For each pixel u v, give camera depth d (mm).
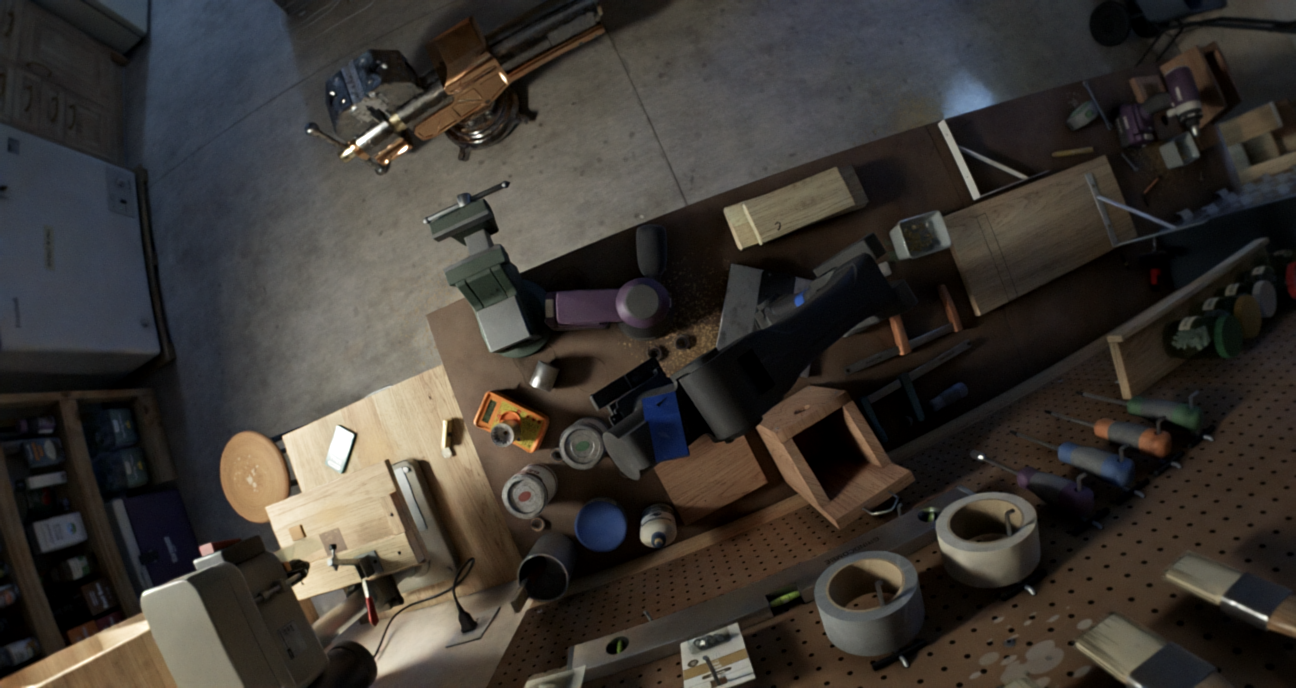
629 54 1867
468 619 877
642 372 585
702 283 938
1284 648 163
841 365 930
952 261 930
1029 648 310
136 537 1525
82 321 1405
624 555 929
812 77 1852
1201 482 347
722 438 411
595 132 1861
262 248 1879
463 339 944
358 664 701
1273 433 325
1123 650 224
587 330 940
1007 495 442
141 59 1931
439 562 1078
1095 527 396
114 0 1639
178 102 1913
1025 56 1838
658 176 1852
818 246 936
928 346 927
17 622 936
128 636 703
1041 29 1840
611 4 1874
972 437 780
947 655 353
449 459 1119
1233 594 199
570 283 943
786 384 410
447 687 678
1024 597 368
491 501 1115
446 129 1715
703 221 941
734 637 490
